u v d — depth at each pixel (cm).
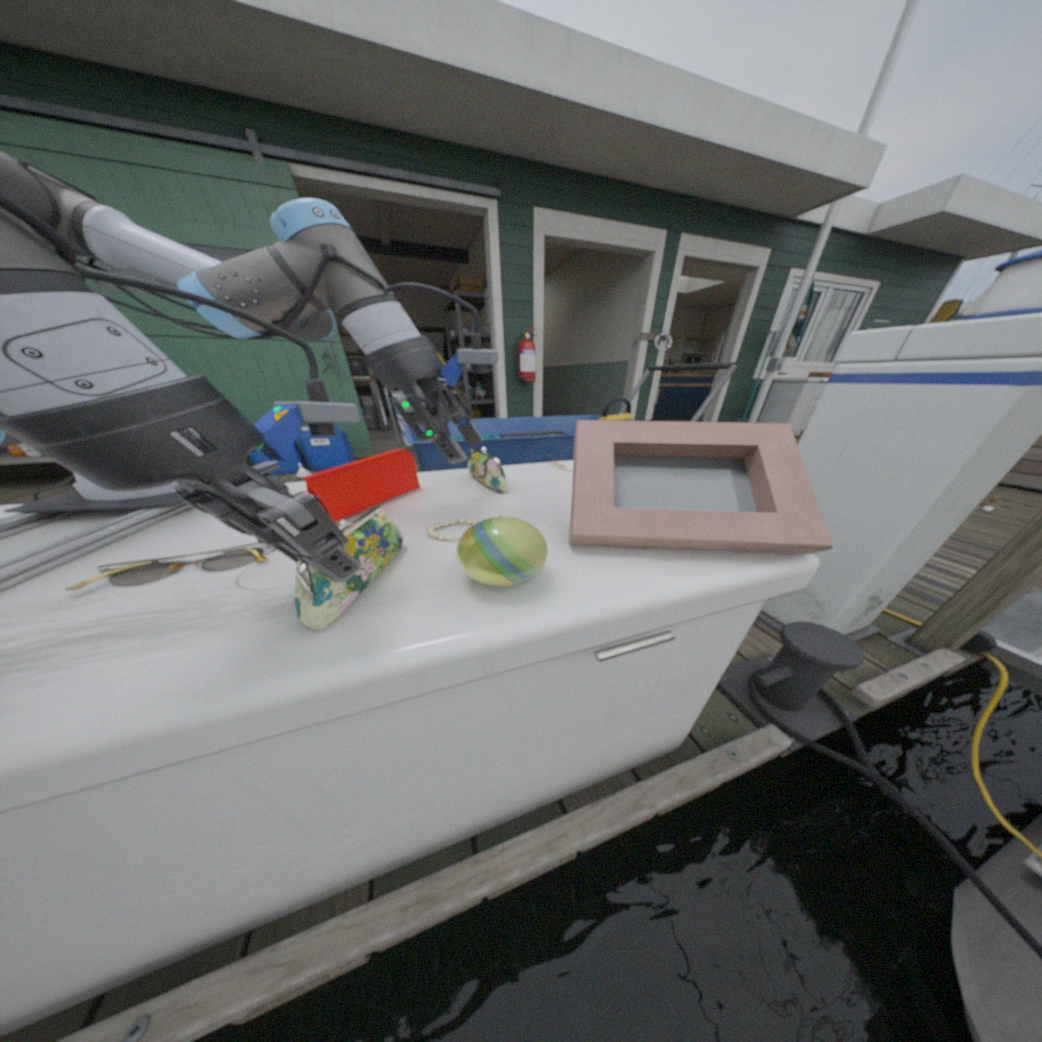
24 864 22.9
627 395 359.1
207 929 38.1
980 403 53.8
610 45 171.3
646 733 52.3
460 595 28.9
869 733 153.0
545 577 31.6
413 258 418.1
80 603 27.6
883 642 90.3
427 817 41.6
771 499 35.6
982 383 53.1
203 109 175.6
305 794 29.7
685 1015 84.9
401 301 534.6
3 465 223.7
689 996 87.5
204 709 19.3
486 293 318.9
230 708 19.6
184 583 30.4
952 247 374.3
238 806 27.4
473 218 312.8
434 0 146.5
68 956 31.3
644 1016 84.7
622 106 185.3
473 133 204.3
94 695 19.7
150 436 14.3
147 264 34.3
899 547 68.3
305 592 23.9
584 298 404.9
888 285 387.3
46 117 162.4
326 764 28.3
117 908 29.6
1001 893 100.4
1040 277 49.9
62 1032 36.0
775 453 38.0
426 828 43.4
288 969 36.2
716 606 32.7
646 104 188.1
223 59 157.6
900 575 78.2
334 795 31.4
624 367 363.1
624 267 331.0
